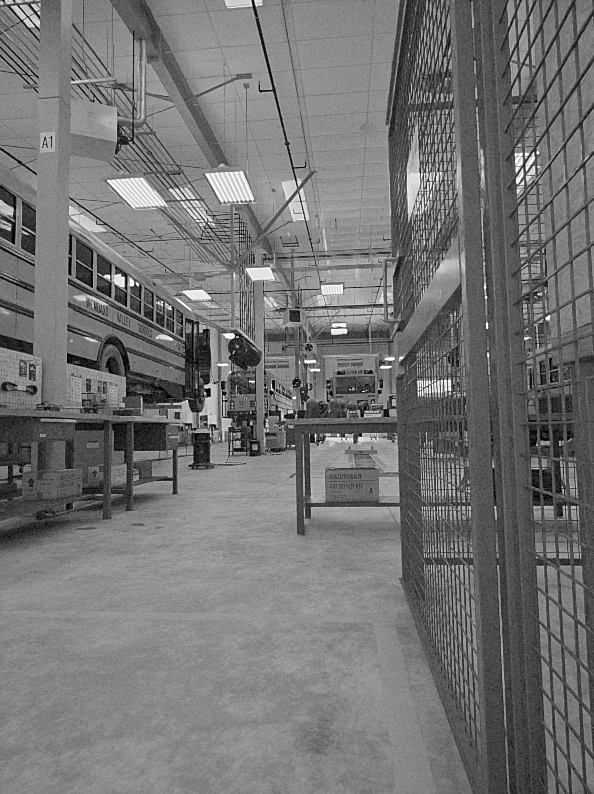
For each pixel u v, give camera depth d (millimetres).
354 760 1191
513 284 901
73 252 8321
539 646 828
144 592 2483
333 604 2263
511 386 890
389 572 2754
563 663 730
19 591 2536
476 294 957
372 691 1504
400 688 1517
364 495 3994
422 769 1154
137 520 4562
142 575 2783
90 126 7251
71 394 5402
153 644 1868
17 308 6845
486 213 966
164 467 11674
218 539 3686
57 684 1581
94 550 3407
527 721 849
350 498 3997
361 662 1693
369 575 2704
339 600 2315
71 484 4492
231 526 4188
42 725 1358
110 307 9584
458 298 1112
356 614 2135
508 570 898
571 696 1456
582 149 632
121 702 1468
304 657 1738
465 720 1151
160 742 1274
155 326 11772
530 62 798
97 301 9093
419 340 1630
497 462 936
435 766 1165
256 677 1603
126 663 1717
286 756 1210
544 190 811
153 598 2390
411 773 1142
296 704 1440
